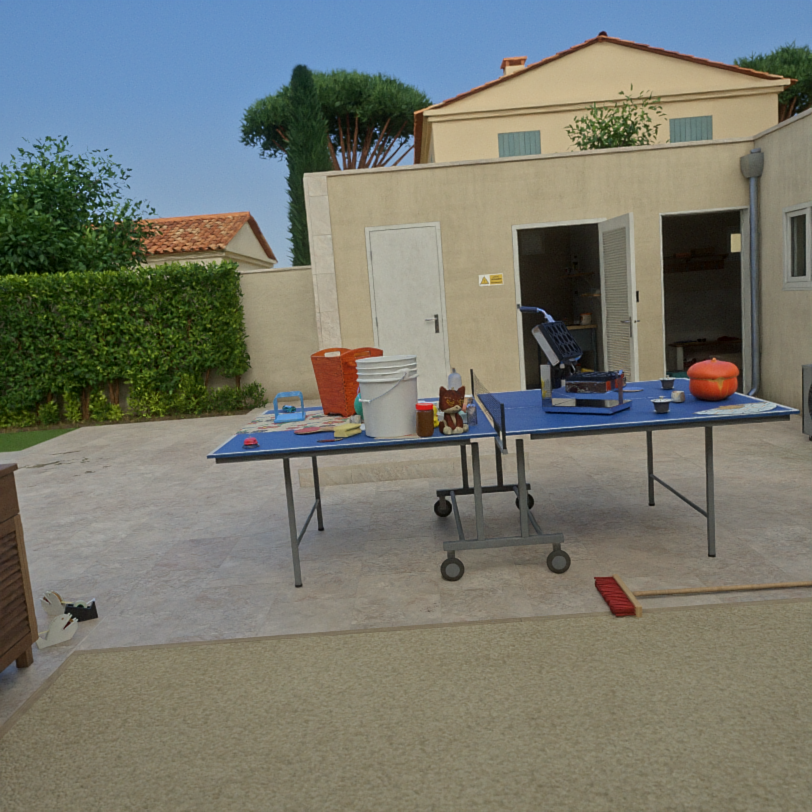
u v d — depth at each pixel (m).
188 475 7.081
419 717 2.669
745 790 2.167
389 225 8.303
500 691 2.800
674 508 4.874
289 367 12.138
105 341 11.497
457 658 3.081
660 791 2.189
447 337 8.468
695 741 2.411
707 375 4.009
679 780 2.230
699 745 2.389
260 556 4.564
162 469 7.463
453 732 2.561
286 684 2.979
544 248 11.667
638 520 4.685
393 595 3.794
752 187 8.100
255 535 5.003
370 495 5.809
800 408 7.623
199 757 2.536
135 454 8.432
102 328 11.575
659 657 2.962
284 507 5.656
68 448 9.219
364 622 3.500
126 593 4.123
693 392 4.111
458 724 2.607
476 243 8.336
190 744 2.617
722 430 7.217
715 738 2.419
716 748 2.368
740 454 6.199
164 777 2.442
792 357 7.704
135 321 11.621
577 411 3.988
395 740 2.542
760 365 8.428
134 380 11.587
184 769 2.476
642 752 2.375
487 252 8.349
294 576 3.998
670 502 5.012
